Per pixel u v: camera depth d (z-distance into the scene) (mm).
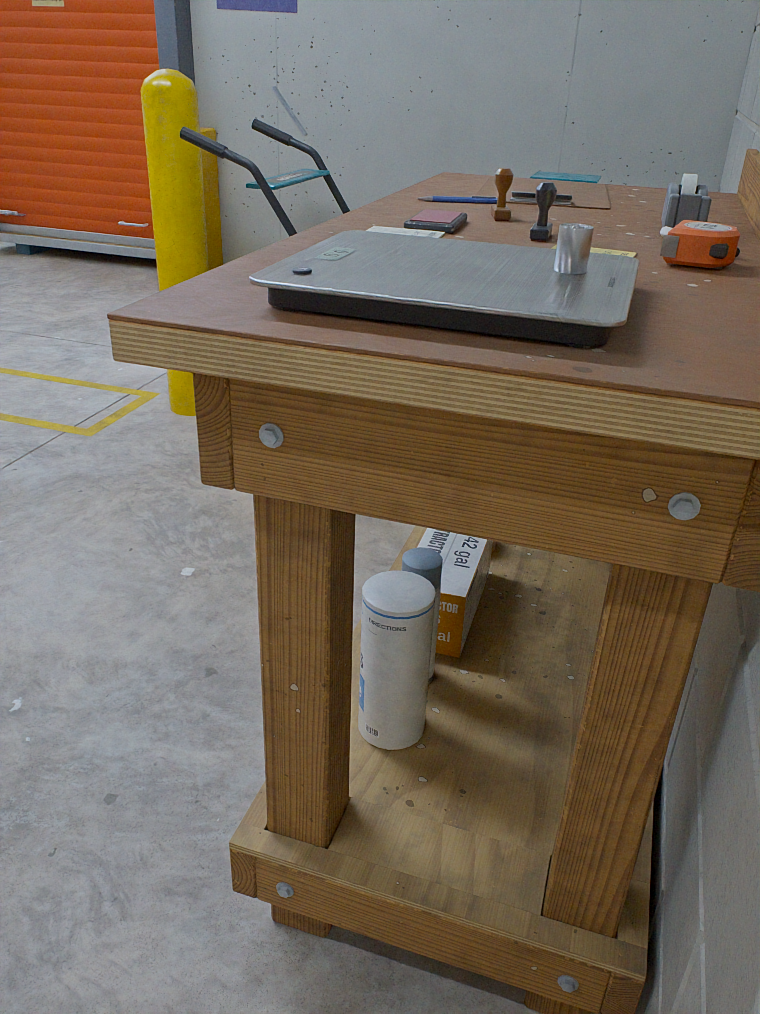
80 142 4601
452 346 666
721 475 658
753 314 785
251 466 802
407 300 681
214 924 1200
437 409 657
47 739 1510
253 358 690
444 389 647
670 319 760
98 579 1971
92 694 1619
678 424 600
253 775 1450
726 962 656
